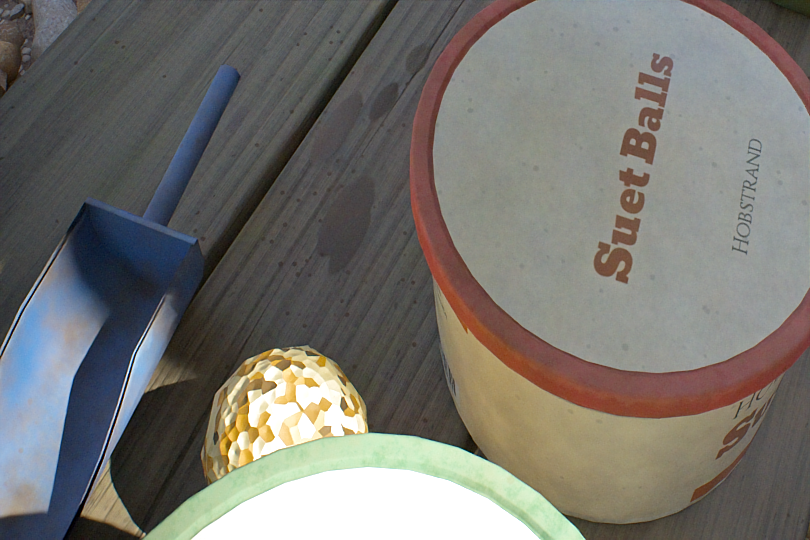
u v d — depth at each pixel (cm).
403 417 43.1
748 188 39.8
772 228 38.8
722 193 39.5
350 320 45.3
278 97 51.6
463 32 42.6
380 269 46.9
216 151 49.5
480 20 43.1
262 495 27.8
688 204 39.1
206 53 52.7
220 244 47.1
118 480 40.6
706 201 39.2
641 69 42.6
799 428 44.6
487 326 35.4
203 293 45.4
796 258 38.2
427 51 54.2
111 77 51.3
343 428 37.3
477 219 37.8
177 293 41.8
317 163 49.7
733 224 38.8
